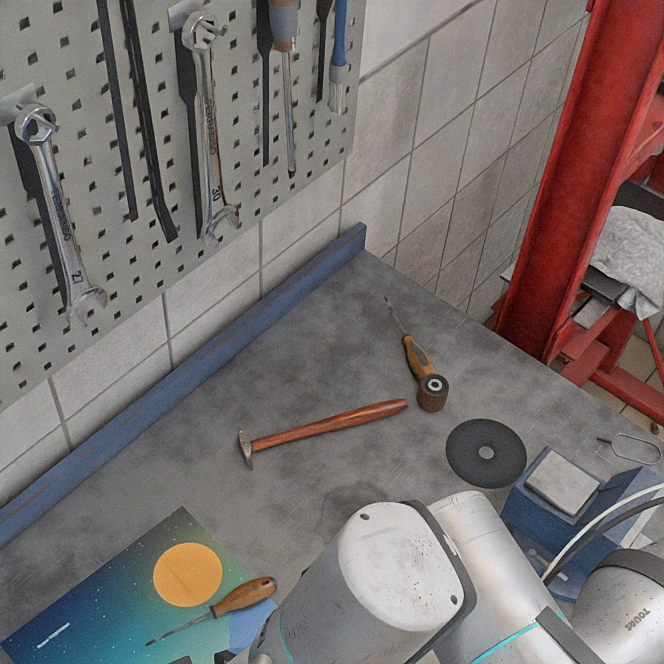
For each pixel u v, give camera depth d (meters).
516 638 0.680
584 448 1.465
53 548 1.315
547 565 1.285
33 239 1.040
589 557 1.268
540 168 2.373
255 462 1.418
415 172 1.791
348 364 1.542
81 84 0.968
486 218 2.260
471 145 1.934
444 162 1.872
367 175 1.640
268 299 1.540
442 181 1.919
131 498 1.369
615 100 1.384
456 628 0.698
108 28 0.954
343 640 0.658
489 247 2.405
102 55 1.000
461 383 1.530
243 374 1.518
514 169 2.224
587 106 1.423
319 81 1.314
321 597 0.665
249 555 1.324
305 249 1.611
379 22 1.397
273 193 1.385
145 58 1.020
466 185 2.041
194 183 1.217
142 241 1.199
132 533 1.335
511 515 1.337
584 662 0.676
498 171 2.146
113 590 1.279
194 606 1.272
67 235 1.027
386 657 0.661
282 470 1.412
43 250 1.063
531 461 1.445
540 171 2.386
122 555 1.311
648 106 1.350
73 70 0.980
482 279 2.511
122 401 1.417
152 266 1.247
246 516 1.361
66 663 1.215
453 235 2.147
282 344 1.560
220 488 1.387
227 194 1.292
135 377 1.408
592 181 1.501
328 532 1.353
